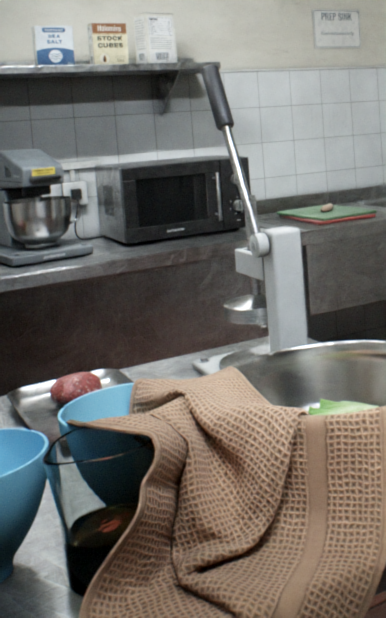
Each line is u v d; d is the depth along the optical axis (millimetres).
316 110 3577
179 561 745
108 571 694
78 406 907
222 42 3336
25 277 2373
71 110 3009
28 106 2927
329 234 2910
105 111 3077
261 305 1286
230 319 1288
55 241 2612
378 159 3761
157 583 733
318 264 2894
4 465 826
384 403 1037
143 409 918
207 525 767
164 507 749
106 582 694
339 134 3644
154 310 2644
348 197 3657
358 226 2977
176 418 820
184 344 2702
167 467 752
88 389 1212
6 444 828
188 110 3256
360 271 2992
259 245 1192
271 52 3458
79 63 3016
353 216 3126
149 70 2897
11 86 2895
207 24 3299
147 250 2651
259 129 3428
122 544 699
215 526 769
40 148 2952
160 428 761
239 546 755
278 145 3478
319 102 3584
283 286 1210
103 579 691
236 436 812
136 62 3031
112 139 3093
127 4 3120
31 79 2931
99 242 2896
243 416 818
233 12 3360
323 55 3598
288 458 789
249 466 798
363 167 3717
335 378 1061
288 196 3509
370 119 3733
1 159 2640
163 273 2658
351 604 721
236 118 3370
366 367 1061
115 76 3095
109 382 1309
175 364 1397
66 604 715
